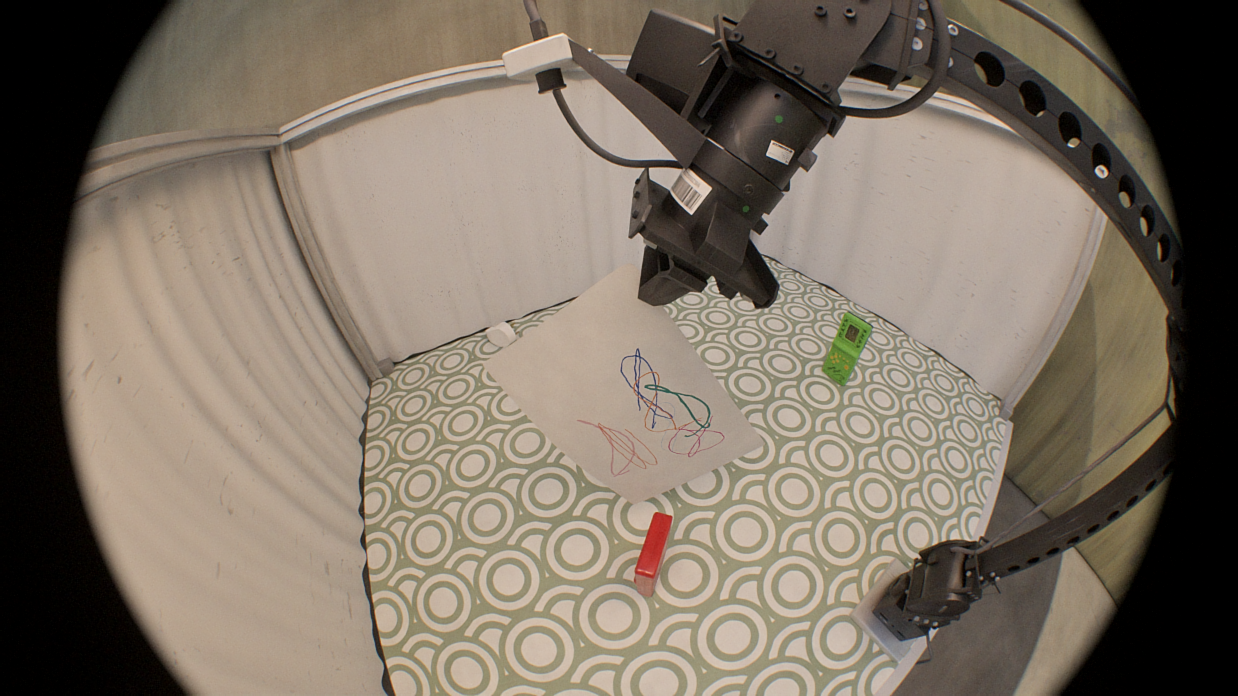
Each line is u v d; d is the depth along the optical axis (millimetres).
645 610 374
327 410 513
